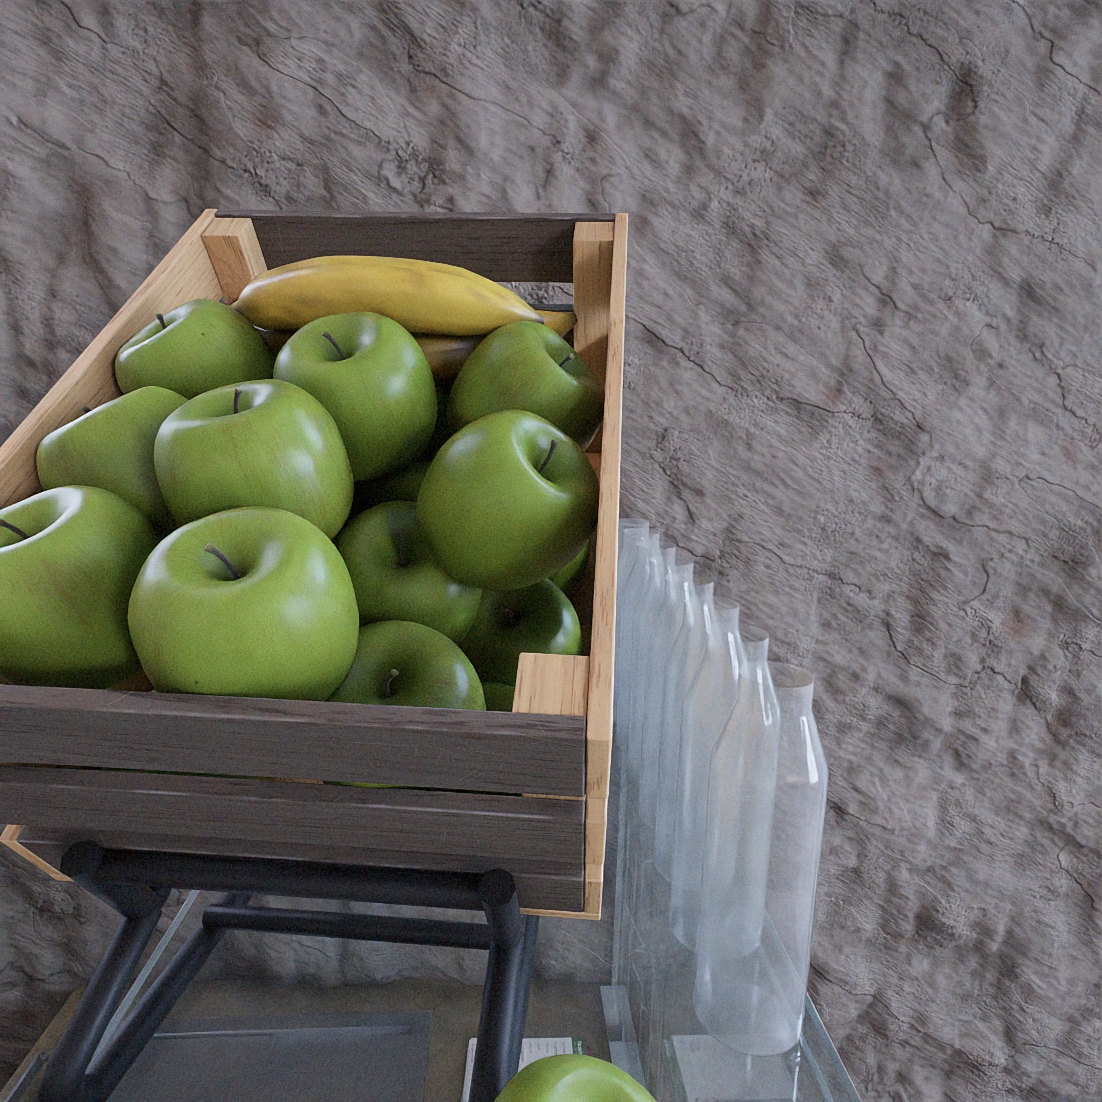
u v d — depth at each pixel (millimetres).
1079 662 1032
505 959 351
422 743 244
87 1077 340
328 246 496
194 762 269
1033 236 904
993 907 1102
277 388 315
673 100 861
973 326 921
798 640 993
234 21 829
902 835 1061
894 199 884
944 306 913
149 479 328
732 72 861
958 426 944
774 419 931
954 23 849
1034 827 1090
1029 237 903
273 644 246
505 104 849
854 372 923
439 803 285
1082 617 1010
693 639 994
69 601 270
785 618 986
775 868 1062
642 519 948
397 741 244
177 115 862
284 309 390
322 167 855
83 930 1046
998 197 896
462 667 309
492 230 479
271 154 850
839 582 986
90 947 1050
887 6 842
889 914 1102
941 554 982
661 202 872
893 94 867
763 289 898
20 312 876
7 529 291
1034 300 920
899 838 1062
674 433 928
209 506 292
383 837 307
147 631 245
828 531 964
